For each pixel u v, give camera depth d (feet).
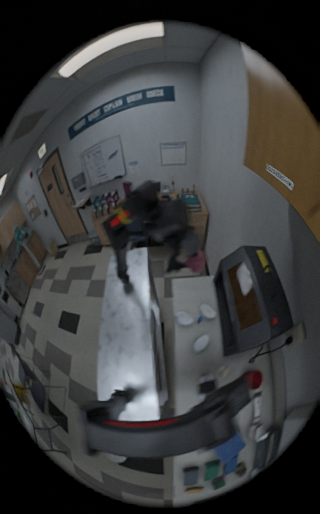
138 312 2.119
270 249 1.585
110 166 5.270
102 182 5.807
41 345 3.771
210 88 1.943
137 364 1.601
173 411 2.812
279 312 0.974
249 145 0.743
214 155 3.502
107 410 0.479
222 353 1.572
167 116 3.771
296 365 0.585
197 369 1.505
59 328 4.626
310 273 0.639
